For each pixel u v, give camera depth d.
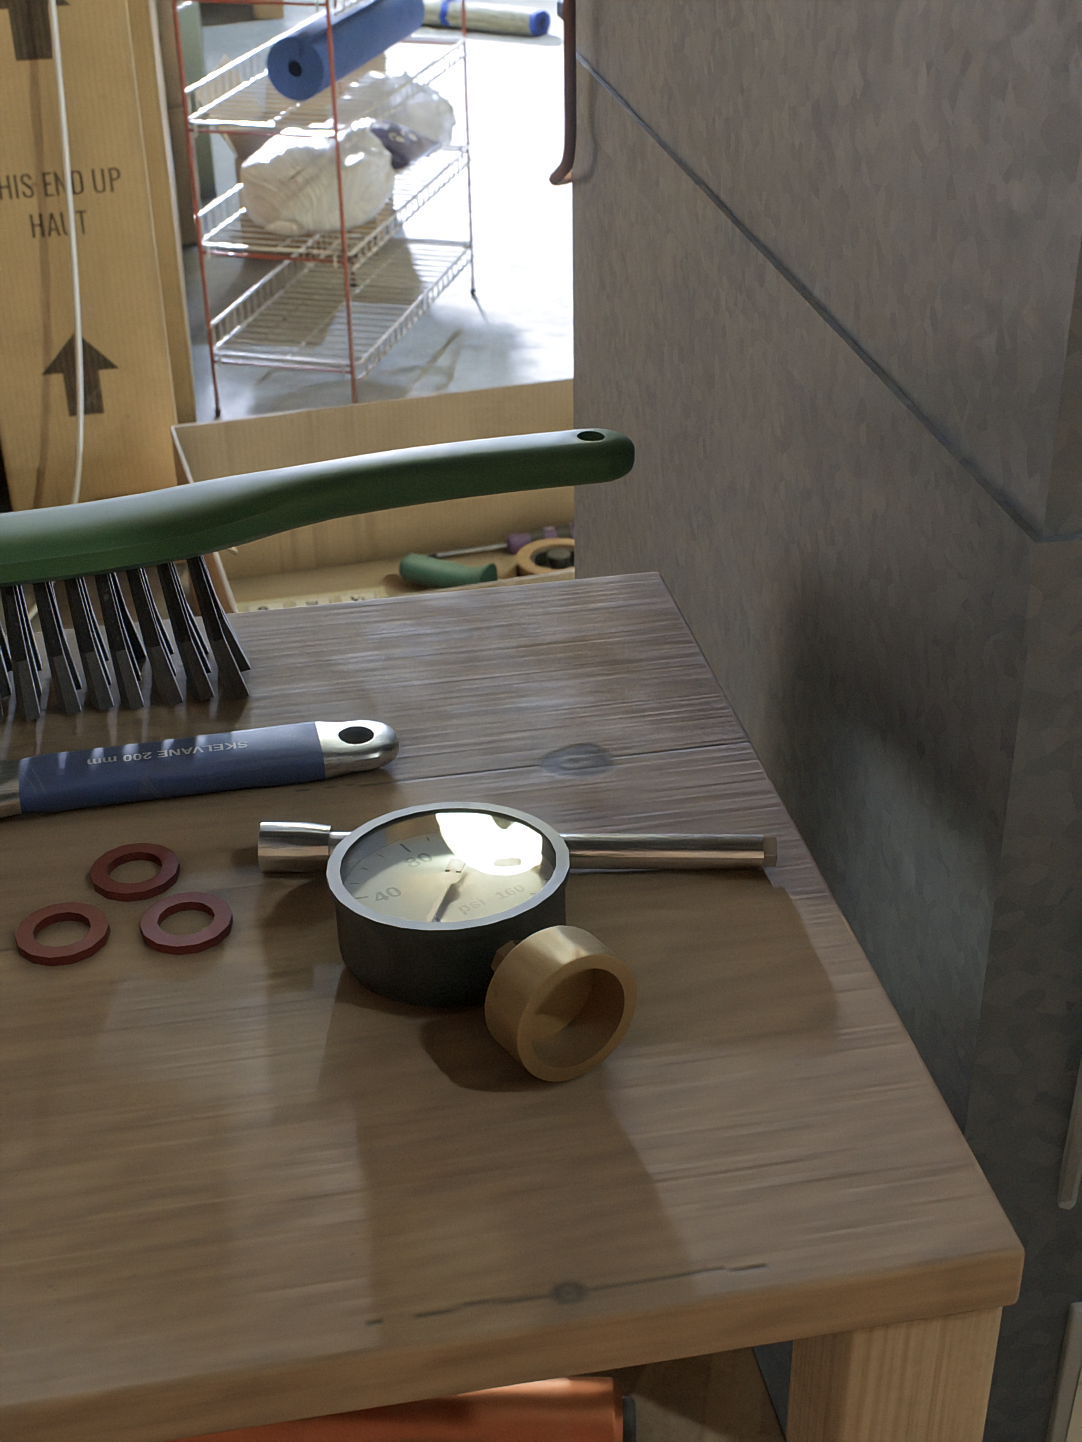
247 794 0.597
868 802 0.609
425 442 2.480
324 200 2.868
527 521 2.578
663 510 0.845
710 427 0.754
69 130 2.248
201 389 3.101
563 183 0.982
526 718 0.634
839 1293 0.426
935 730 0.545
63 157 2.237
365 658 0.671
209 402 3.051
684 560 0.815
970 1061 0.547
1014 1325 0.605
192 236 3.763
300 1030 0.500
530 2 5.838
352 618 0.696
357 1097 0.477
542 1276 0.426
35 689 0.637
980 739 0.513
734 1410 0.686
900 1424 0.456
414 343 3.270
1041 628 0.470
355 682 0.656
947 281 0.499
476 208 3.958
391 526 2.524
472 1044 0.494
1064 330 0.437
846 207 0.569
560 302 3.442
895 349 0.544
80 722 0.636
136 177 2.291
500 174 4.178
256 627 0.692
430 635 0.684
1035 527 0.464
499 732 0.626
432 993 0.496
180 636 0.635
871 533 0.581
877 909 0.612
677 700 0.642
